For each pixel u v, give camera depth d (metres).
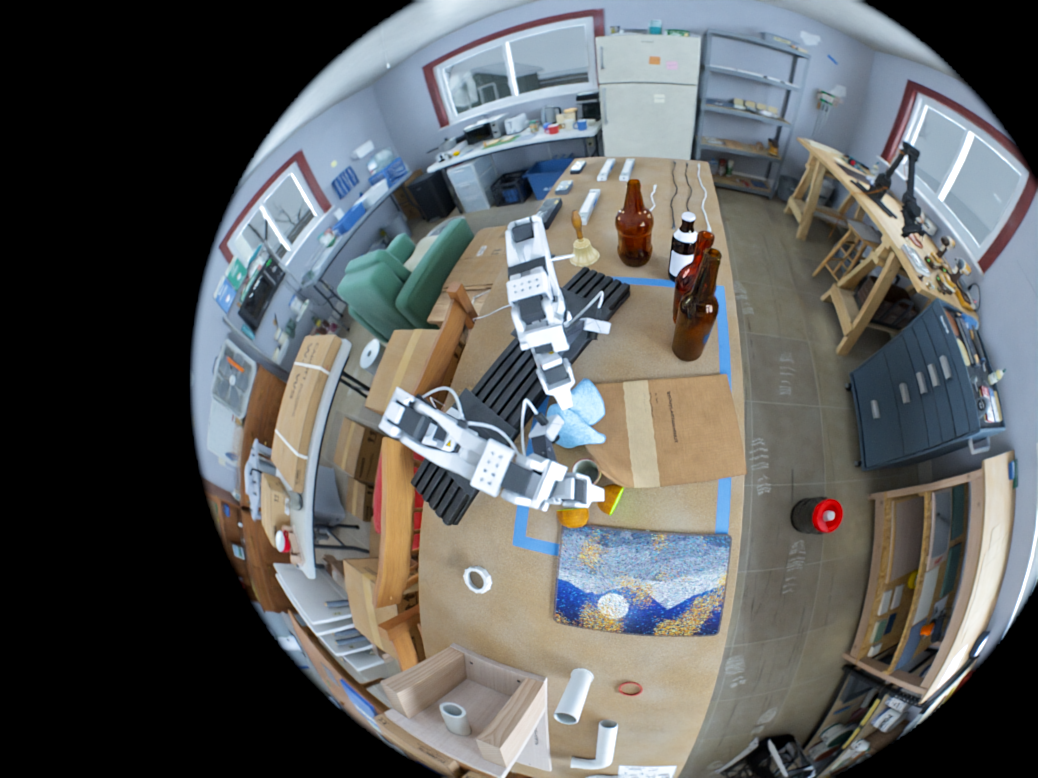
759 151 1.946
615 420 0.523
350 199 1.456
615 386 0.552
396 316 1.143
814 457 1.304
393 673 0.522
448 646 0.302
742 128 1.890
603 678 0.308
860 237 1.249
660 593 0.390
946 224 0.787
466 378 0.567
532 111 1.807
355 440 1.052
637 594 0.390
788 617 0.940
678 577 0.403
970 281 0.741
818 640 0.835
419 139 1.743
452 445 0.368
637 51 0.892
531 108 1.769
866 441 1.152
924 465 1.151
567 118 1.679
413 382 0.705
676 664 0.324
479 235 1.429
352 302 0.993
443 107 1.460
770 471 1.287
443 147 1.616
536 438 0.332
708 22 0.759
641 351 0.589
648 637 0.354
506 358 0.548
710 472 0.481
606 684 0.300
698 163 1.016
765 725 0.535
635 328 0.613
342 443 1.037
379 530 0.645
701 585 0.394
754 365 1.535
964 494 0.680
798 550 1.102
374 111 0.938
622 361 0.580
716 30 0.747
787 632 0.896
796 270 1.885
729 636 0.926
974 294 0.728
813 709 0.526
